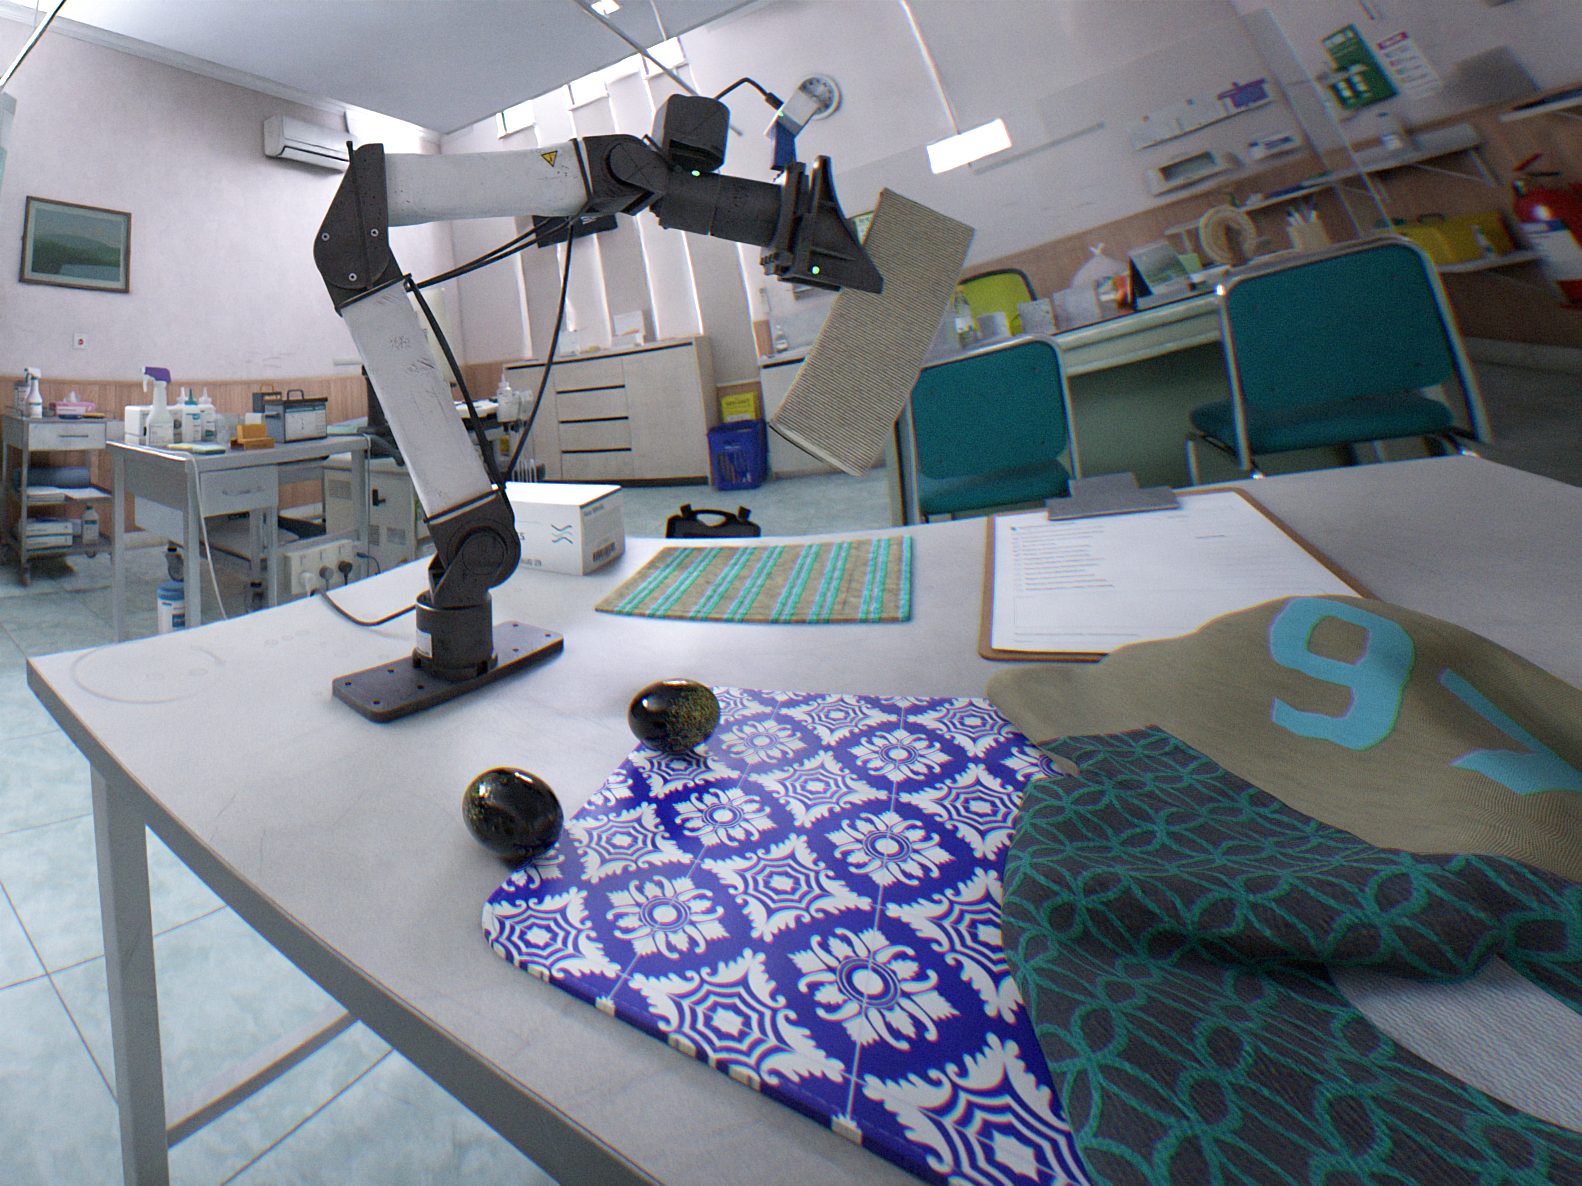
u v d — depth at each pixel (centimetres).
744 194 44.4
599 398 380.0
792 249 41.3
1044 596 17.8
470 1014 9.1
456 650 37.0
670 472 323.1
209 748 30.0
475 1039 8.1
